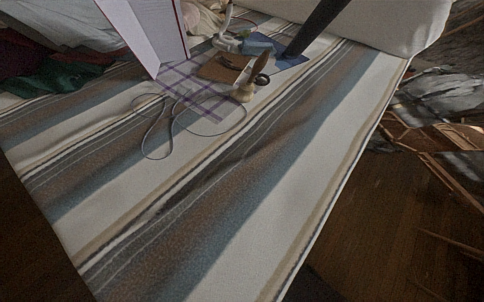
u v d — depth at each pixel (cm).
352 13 46.1
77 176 24.1
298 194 23.5
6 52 34.8
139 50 28.5
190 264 18.2
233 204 22.3
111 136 28.2
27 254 62.1
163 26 30.1
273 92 35.5
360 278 60.0
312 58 43.6
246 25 54.4
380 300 56.8
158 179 24.0
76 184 23.5
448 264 62.9
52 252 62.6
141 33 29.2
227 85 36.4
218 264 18.5
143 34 30.0
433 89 64.1
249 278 18.2
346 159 26.8
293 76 38.9
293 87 36.6
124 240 19.7
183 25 31.1
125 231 20.2
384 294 57.7
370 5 43.2
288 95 35.1
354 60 43.4
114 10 21.0
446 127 59.3
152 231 20.0
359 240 66.8
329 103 33.9
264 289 17.7
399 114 75.7
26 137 28.2
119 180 23.7
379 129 84.4
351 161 26.8
